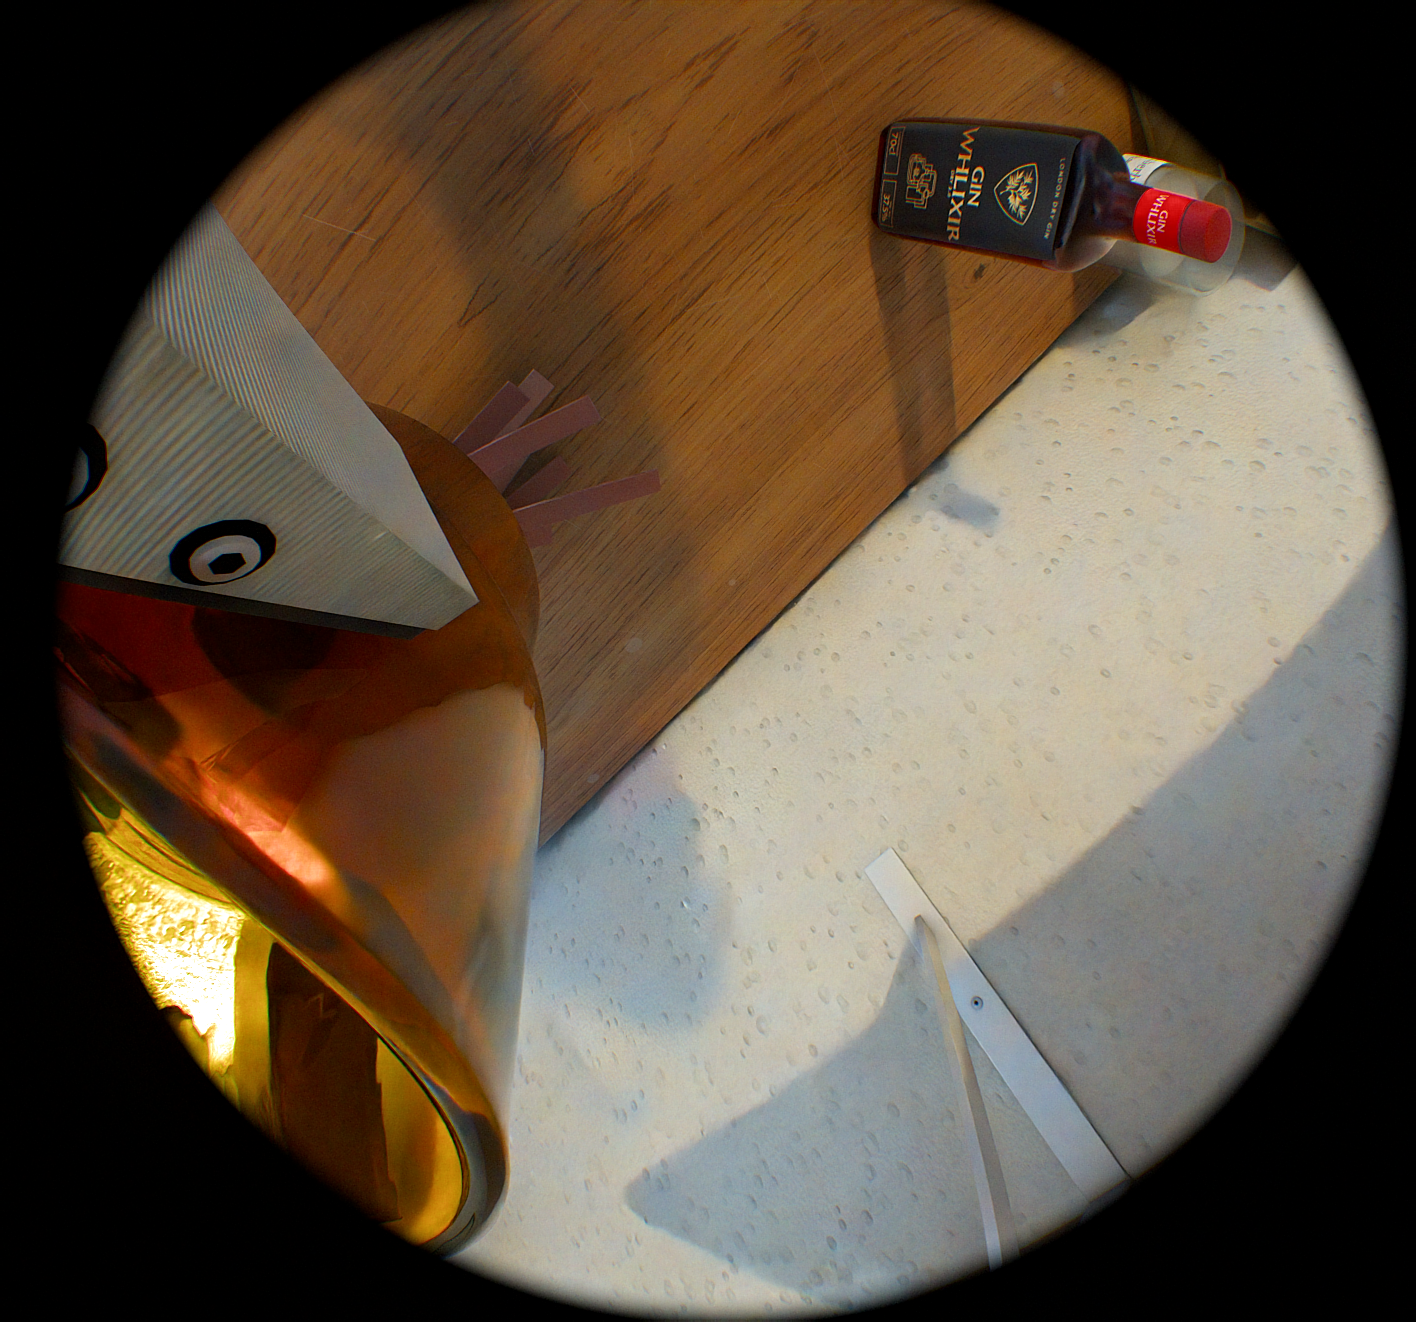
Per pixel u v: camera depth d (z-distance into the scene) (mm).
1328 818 224
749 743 435
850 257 303
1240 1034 211
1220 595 292
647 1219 322
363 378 241
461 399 265
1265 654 268
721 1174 313
